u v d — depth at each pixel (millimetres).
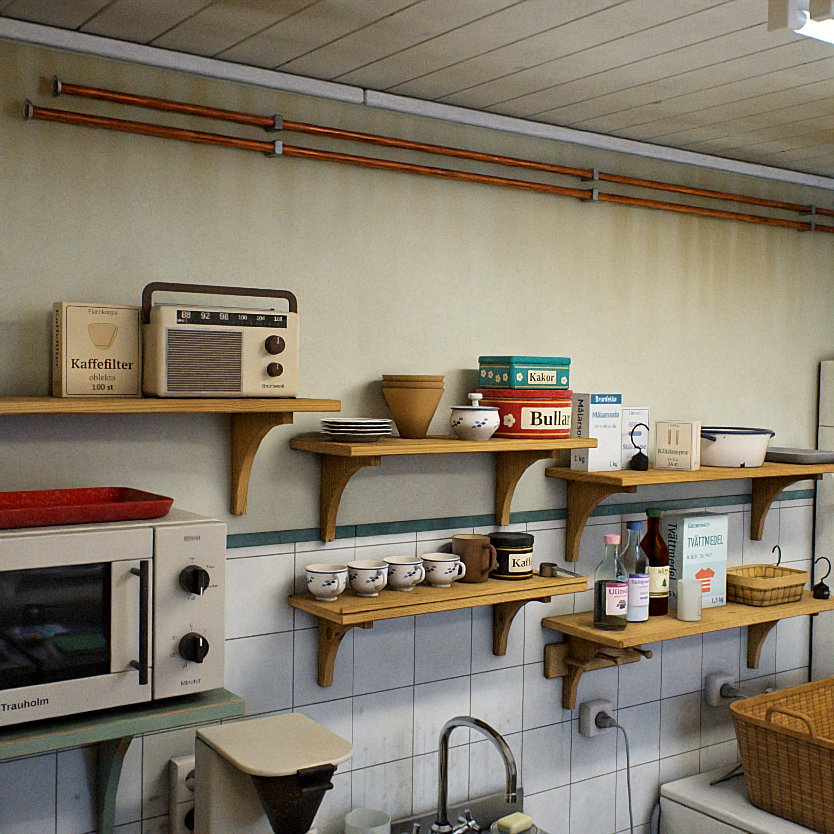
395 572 2137
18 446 1796
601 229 2535
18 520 1503
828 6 1404
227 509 2017
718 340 2789
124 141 1876
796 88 2096
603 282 2546
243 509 2011
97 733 1503
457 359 2310
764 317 2891
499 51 1881
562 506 2502
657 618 2494
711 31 1758
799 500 3012
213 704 1604
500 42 1831
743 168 2785
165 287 1790
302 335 2092
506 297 2380
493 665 2404
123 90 1871
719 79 2039
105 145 1857
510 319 2389
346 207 2136
